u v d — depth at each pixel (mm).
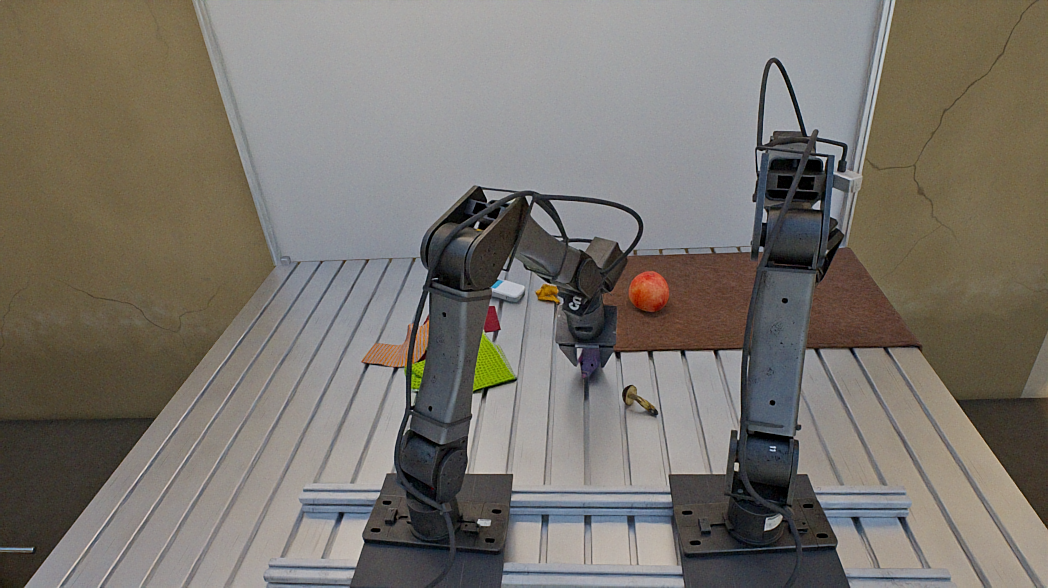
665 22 1308
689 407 1100
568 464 1014
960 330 1991
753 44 1316
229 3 1356
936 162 1724
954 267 1881
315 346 1344
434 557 848
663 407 1105
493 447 1059
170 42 1681
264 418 1166
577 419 1098
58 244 2024
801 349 757
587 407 1139
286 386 1239
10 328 2212
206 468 1071
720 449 1014
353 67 1405
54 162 1878
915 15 1543
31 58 1723
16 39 1699
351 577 839
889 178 1755
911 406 1058
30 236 2014
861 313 1278
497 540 850
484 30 1344
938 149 1706
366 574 834
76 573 914
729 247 1553
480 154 1485
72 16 1660
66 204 1948
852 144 1405
